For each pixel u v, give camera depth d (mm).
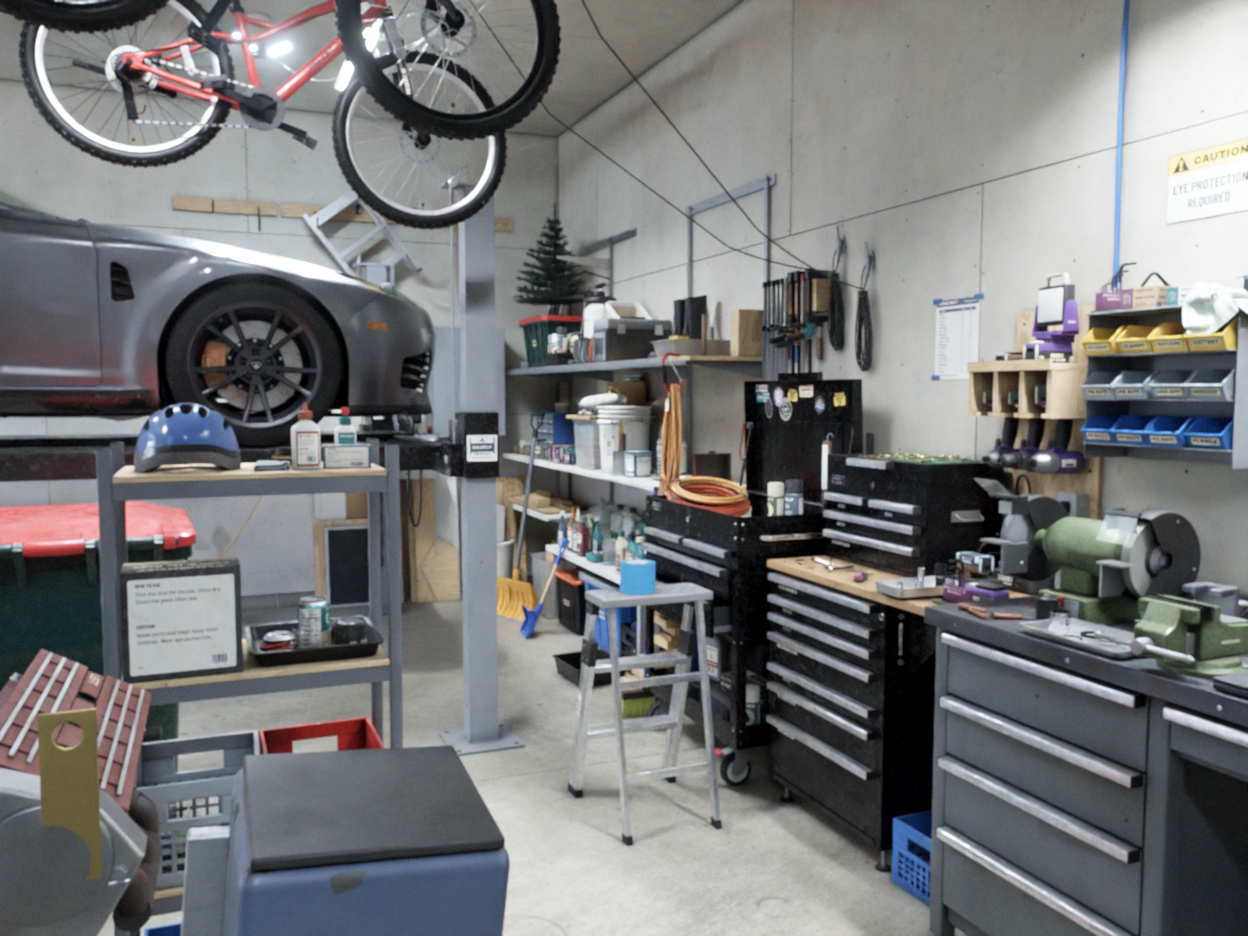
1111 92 2891
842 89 4107
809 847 3272
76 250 3990
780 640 3505
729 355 4762
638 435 5494
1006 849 2436
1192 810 2109
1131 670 2048
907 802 3082
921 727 3083
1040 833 2333
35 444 5185
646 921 2813
